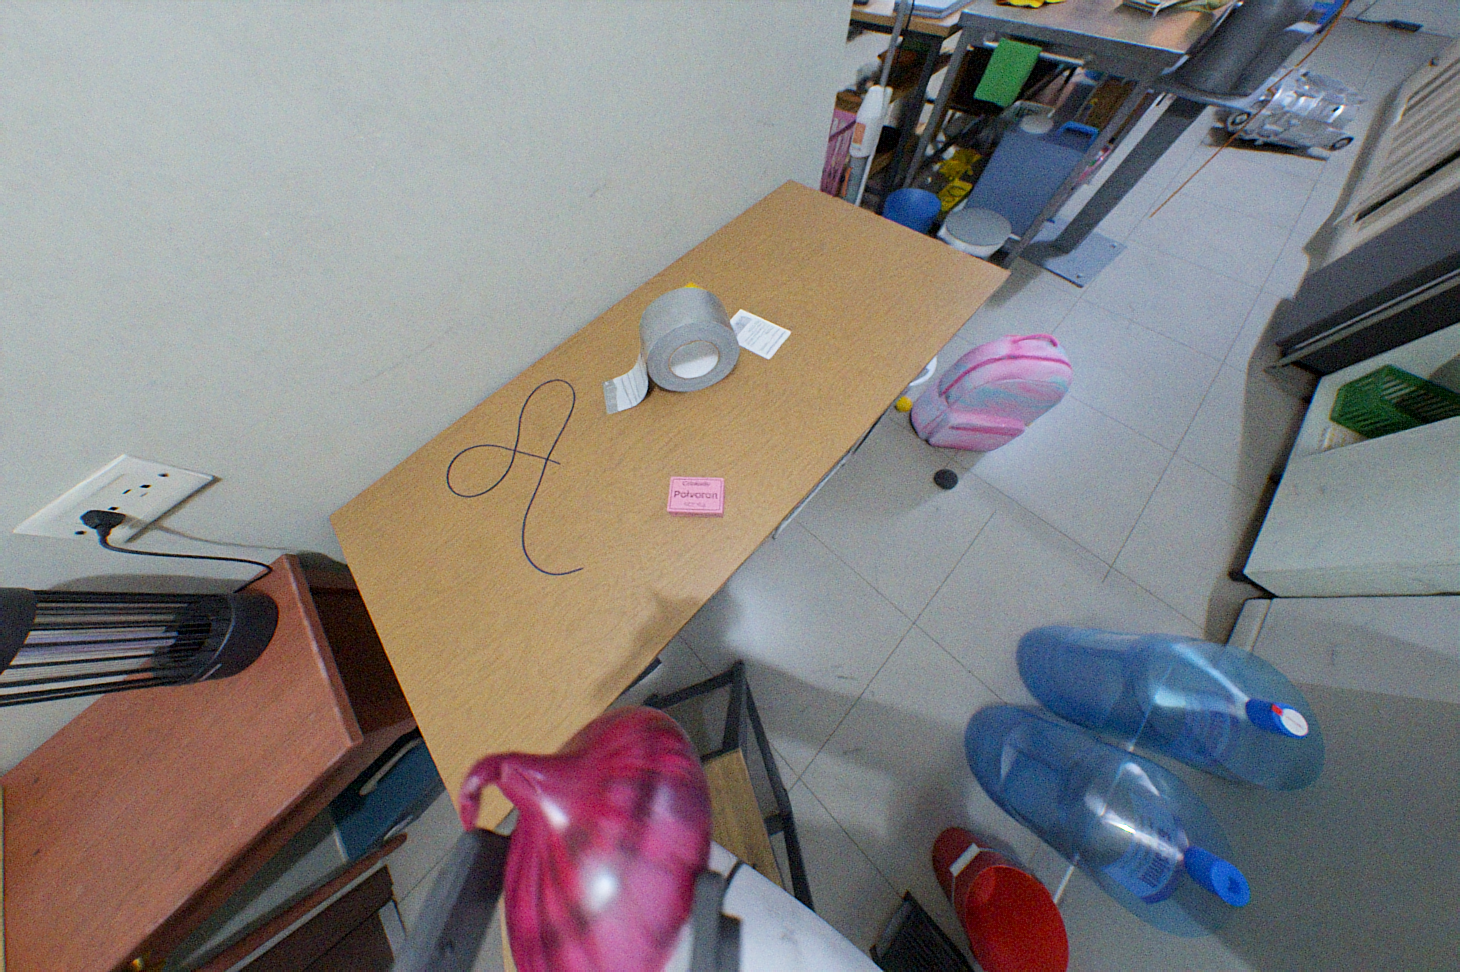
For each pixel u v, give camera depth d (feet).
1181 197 5.844
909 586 3.718
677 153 1.885
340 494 1.762
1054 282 5.286
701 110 1.821
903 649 3.484
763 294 2.115
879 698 3.335
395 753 2.983
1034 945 2.321
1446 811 1.526
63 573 1.195
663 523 1.572
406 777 2.902
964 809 2.948
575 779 0.368
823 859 2.903
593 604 1.455
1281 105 5.645
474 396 1.959
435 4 1.014
